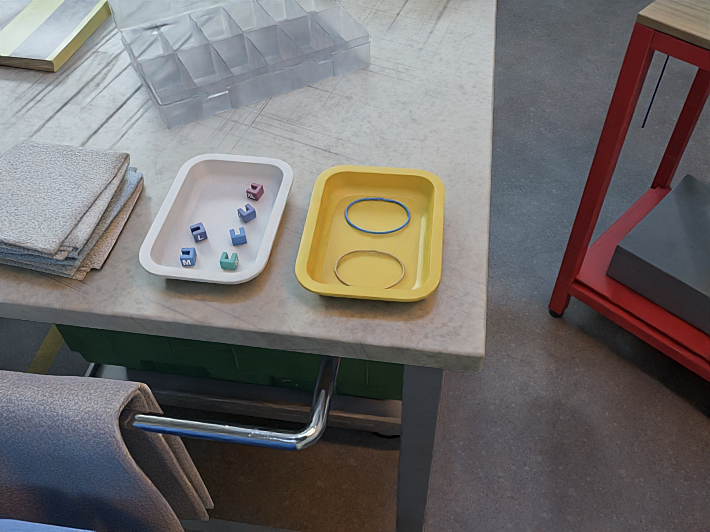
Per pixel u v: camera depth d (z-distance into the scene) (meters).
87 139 0.770
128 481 0.648
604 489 1.358
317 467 1.404
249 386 1.391
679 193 1.564
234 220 0.672
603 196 1.354
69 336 1.269
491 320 1.644
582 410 1.476
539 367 1.552
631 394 1.499
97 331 1.240
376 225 0.662
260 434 0.586
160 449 0.700
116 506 0.692
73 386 0.604
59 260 0.617
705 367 1.384
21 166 0.675
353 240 0.650
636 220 1.650
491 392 1.512
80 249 0.621
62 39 0.886
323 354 0.600
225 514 1.344
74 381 0.614
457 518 1.326
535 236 1.828
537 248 1.798
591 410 1.476
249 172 0.705
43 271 0.636
